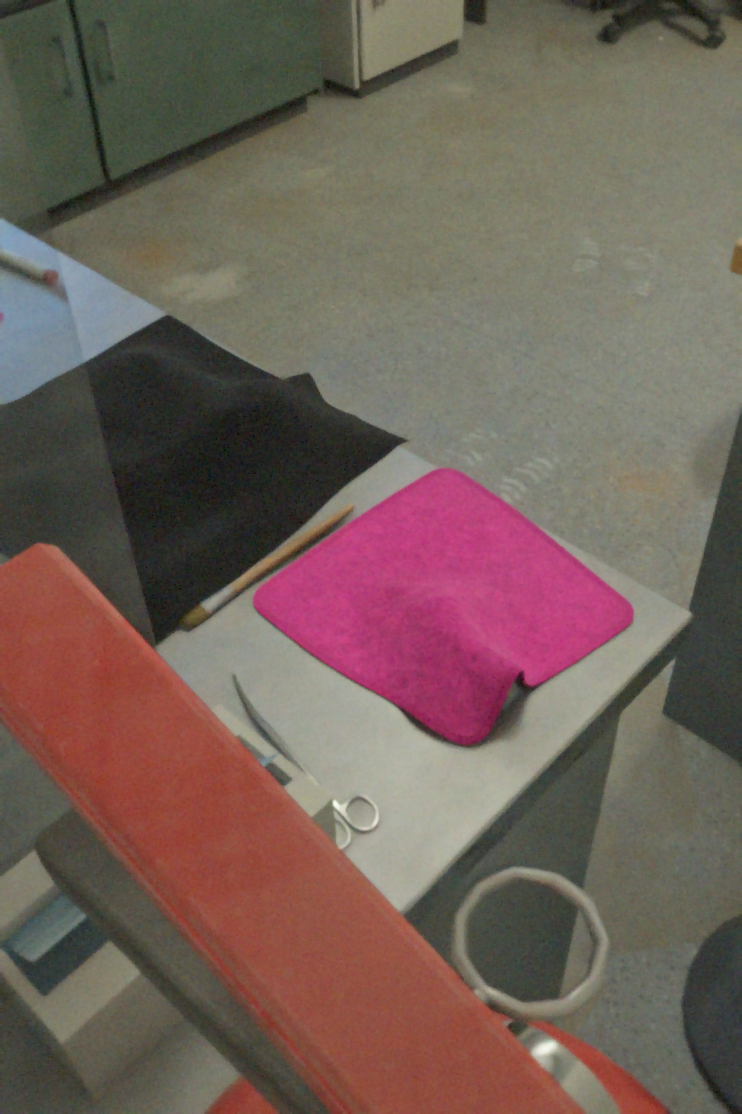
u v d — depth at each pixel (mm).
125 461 1003
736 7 4191
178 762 161
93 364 1133
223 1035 183
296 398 1027
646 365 2667
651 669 863
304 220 3214
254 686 842
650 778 1849
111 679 166
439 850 740
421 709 809
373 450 1027
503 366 2681
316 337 2790
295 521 966
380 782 779
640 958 1631
